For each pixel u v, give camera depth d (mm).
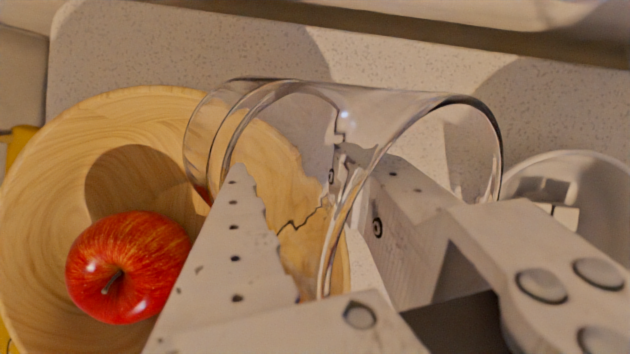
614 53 313
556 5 234
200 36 296
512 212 67
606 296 51
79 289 245
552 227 64
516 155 288
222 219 80
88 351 287
